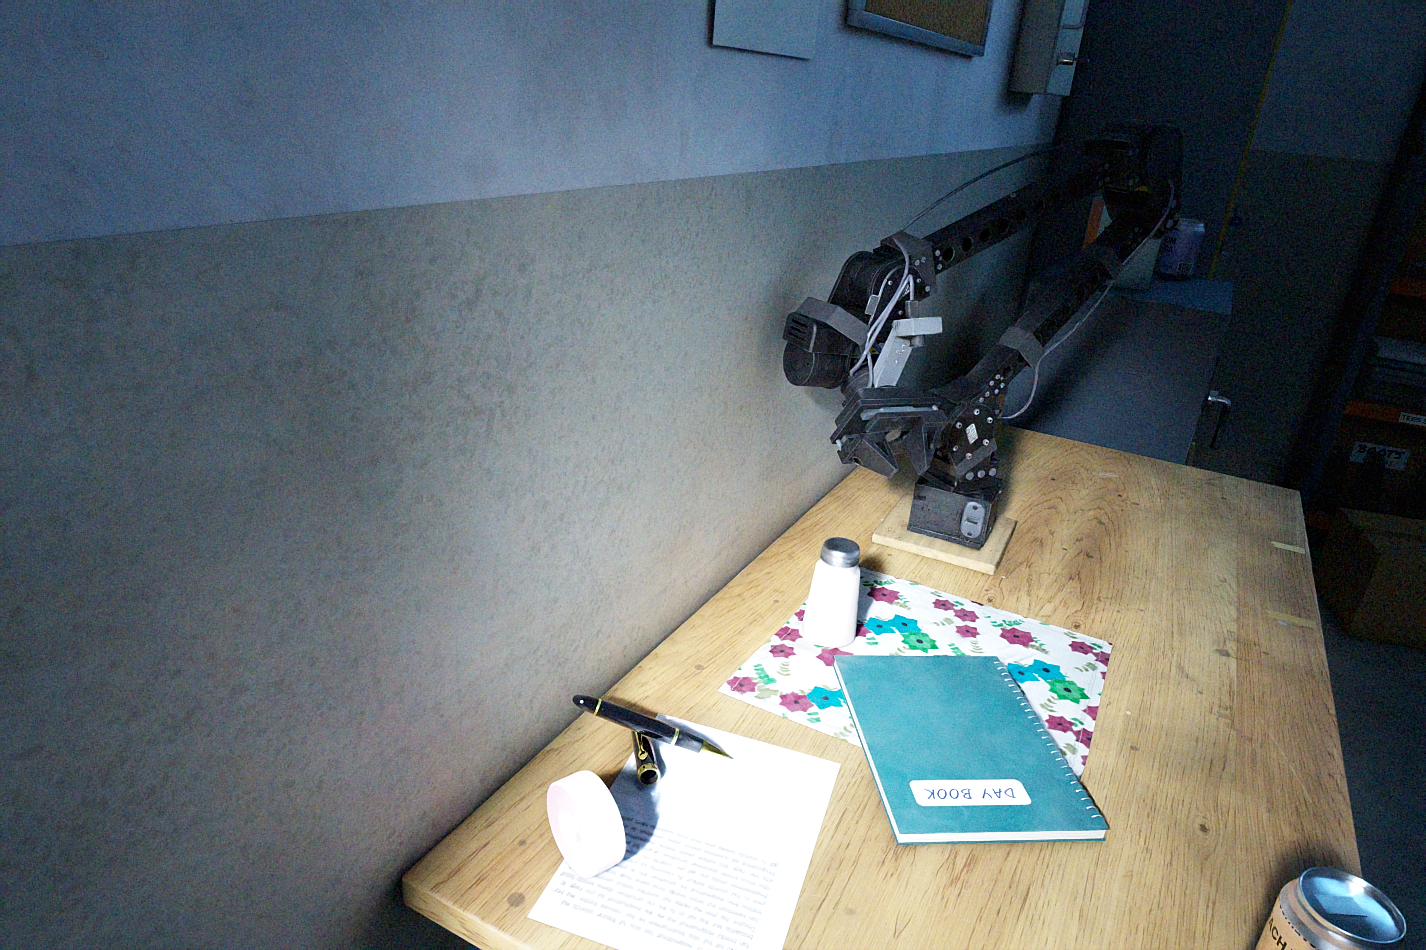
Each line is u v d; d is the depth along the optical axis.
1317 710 0.916
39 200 0.345
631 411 0.772
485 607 0.659
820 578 0.923
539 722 0.767
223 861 0.504
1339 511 2.728
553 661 0.762
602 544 0.785
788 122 0.900
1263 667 0.981
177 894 0.482
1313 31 3.015
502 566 0.665
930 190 1.398
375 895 0.631
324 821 0.567
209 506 0.441
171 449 0.416
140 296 0.387
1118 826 0.745
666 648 0.925
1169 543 1.248
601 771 0.756
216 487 0.442
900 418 0.951
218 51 0.390
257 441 0.455
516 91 0.555
